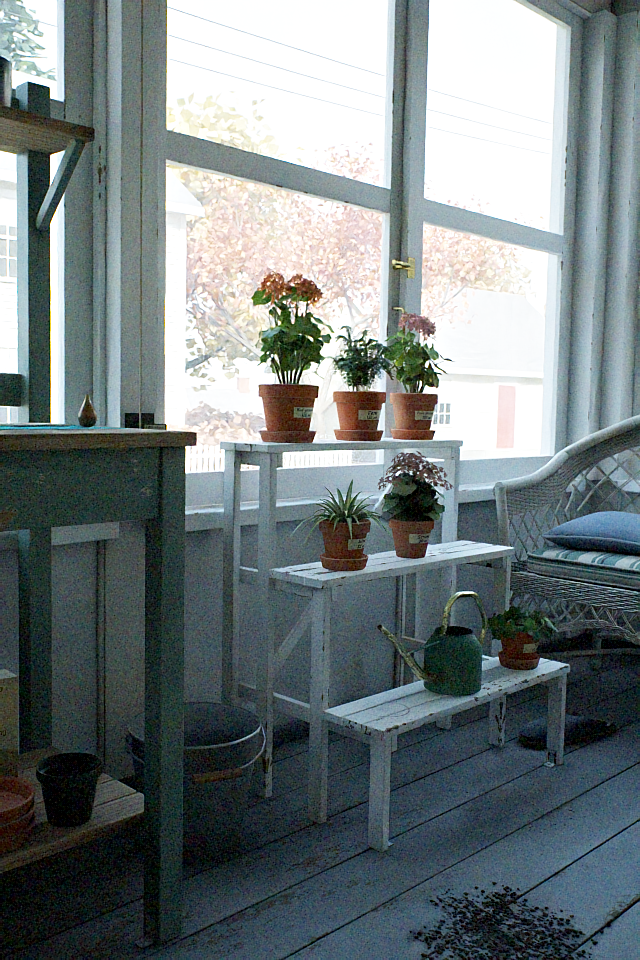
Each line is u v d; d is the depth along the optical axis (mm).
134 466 1375
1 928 1502
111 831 1440
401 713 1851
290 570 1946
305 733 2385
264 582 1982
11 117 1470
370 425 2206
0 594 1788
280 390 2014
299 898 1609
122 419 1882
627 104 3129
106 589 1937
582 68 3158
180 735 1462
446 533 2434
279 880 1669
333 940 1485
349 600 2490
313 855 1764
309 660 2397
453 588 2437
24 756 1696
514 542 2763
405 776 2147
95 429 1447
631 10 3153
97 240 1881
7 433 1219
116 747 1981
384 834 1778
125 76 1833
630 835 1872
